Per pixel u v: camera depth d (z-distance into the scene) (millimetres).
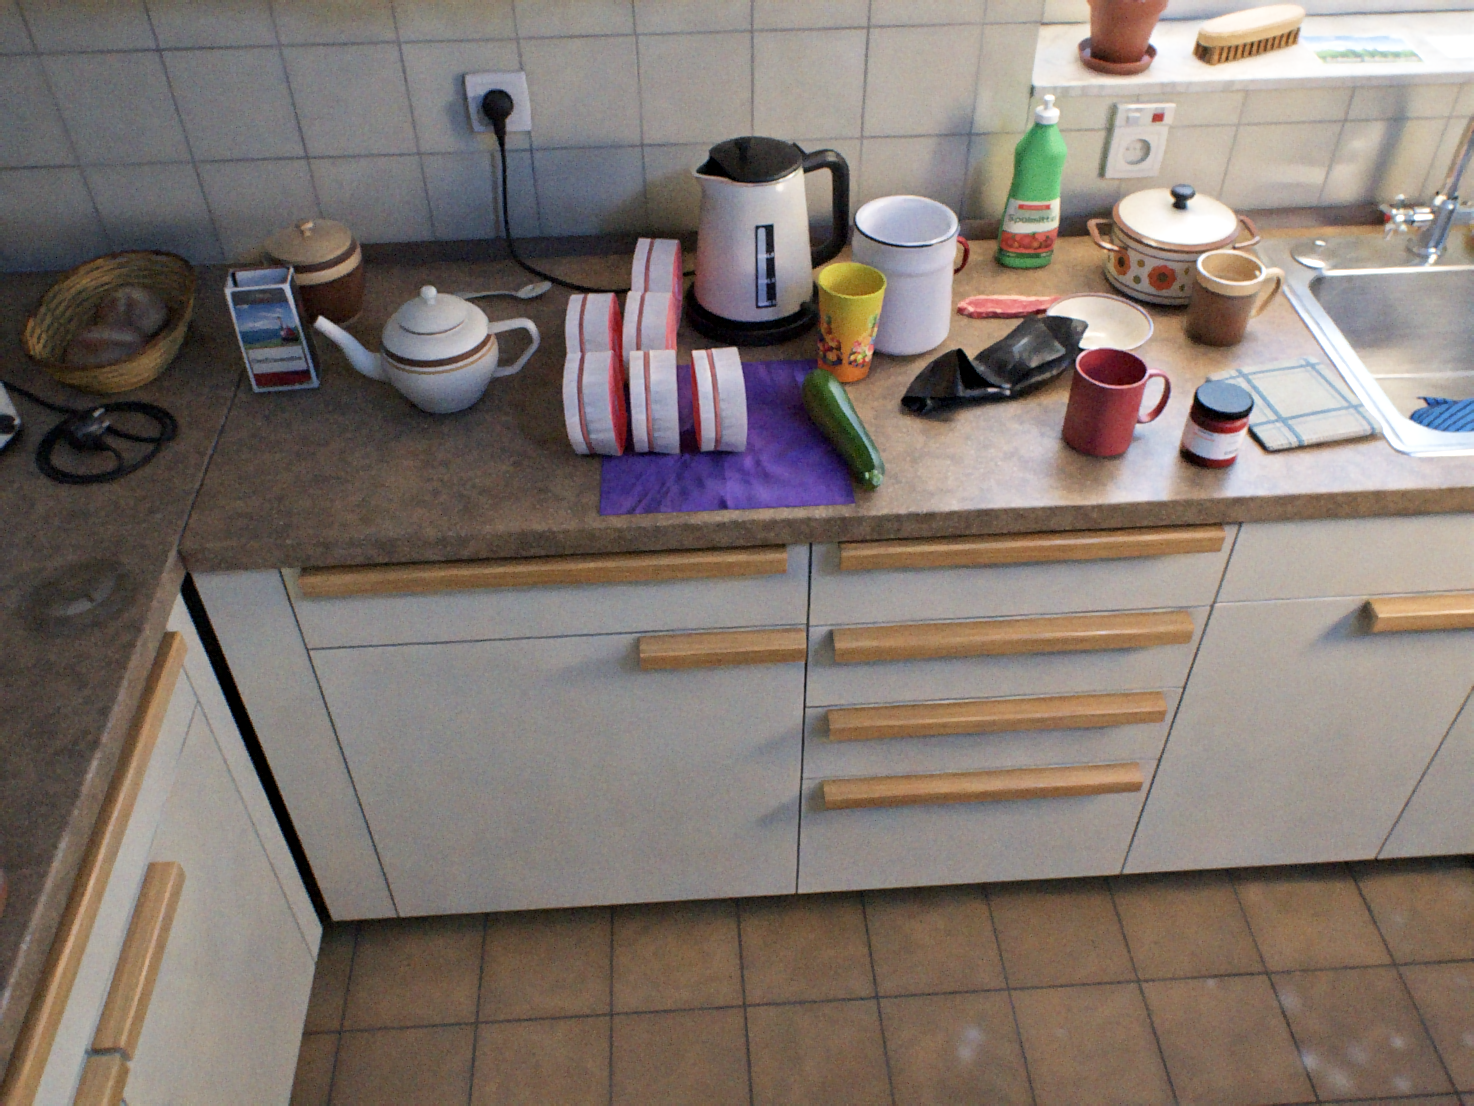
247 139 1713
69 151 1709
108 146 1708
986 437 1520
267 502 1443
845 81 1711
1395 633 1642
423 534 1402
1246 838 1938
